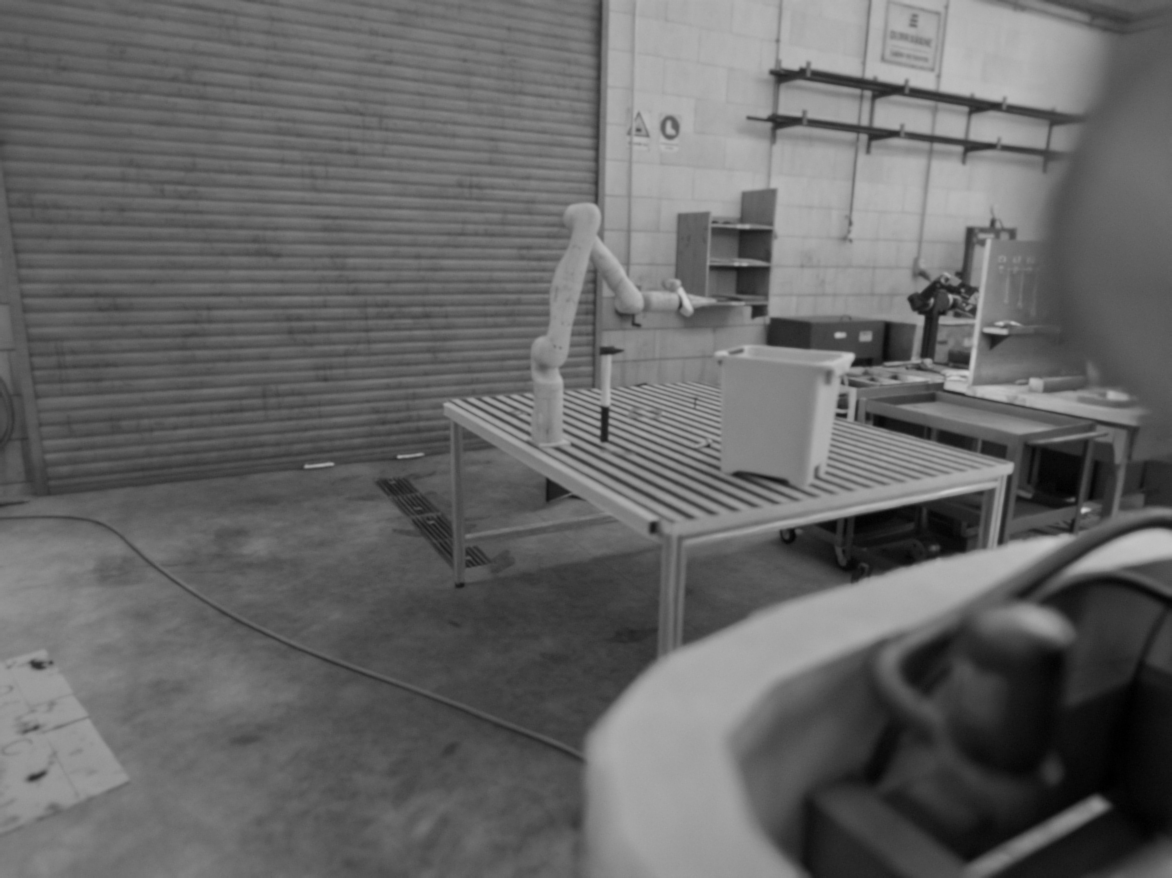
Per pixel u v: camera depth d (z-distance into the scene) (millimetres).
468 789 2098
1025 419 3116
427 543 3837
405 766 2185
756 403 2116
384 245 5049
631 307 2504
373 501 4449
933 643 1052
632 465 2276
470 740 2307
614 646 2873
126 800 2028
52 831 1917
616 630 2995
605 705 2499
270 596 3219
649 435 2653
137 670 2643
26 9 3970
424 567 3548
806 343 6376
